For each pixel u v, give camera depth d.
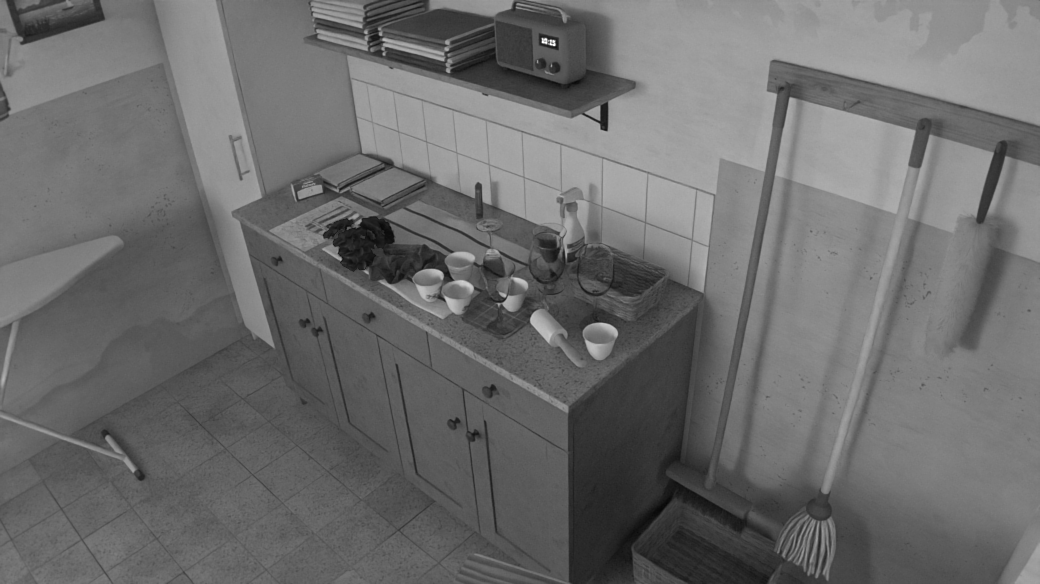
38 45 2.403
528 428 1.939
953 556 1.885
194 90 2.683
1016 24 1.270
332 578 2.426
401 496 2.701
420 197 2.611
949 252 1.555
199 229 3.131
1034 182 1.371
